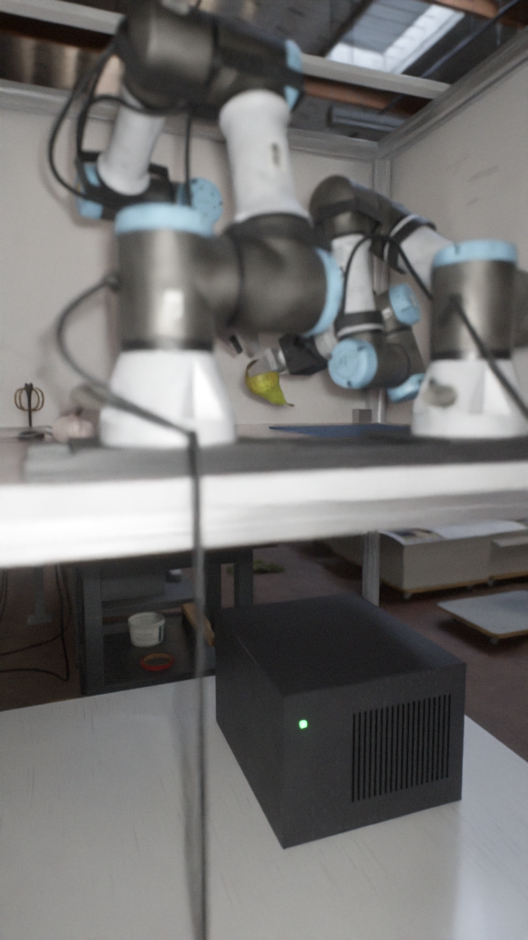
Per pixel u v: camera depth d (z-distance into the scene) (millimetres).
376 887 852
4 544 468
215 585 1977
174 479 492
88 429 833
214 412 538
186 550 1537
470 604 2451
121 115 654
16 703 1812
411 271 786
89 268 1335
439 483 581
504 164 1154
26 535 466
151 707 1342
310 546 3703
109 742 1207
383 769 970
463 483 591
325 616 1217
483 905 823
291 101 645
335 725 929
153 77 581
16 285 1289
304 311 592
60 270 1320
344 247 782
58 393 1346
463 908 818
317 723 917
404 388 852
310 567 3247
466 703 1808
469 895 839
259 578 3051
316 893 842
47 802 1030
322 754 926
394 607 2630
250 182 597
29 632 2357
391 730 966
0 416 1310
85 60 8776
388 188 1520
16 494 450
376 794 970
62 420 832
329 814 943
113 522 487
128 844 934
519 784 1077
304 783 921
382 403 1582
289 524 546
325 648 1062
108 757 1157
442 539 2707
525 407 587
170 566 1588
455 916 805
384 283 1546
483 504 625
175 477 505
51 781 1086
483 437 608
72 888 851
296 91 639
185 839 944
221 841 939
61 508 462
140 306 519
